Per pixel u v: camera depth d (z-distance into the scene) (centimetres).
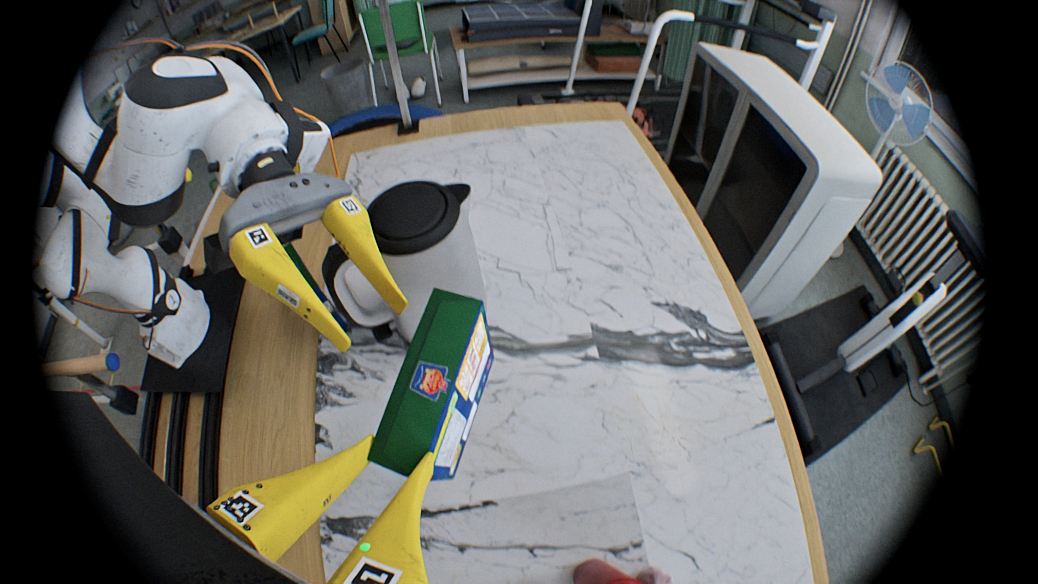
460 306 25.8
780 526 37.8
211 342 56.4
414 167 86.8
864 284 146.8
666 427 50.6
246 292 67.6
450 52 308.3
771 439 46.9
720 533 39.5
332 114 251.6
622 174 83.2
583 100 210.8
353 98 221.9
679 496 44.1
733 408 51.0
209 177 222.6
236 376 56.4
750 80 93.3
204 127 24.7
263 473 46.3
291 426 51.7
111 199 20.8
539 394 55.0
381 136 96.7
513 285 66.5
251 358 58.7
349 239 31.5
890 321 83.2
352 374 57.2
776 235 92.0
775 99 86.6
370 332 61.7
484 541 42.2
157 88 17.6
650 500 44.3
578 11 212.4
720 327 59.8
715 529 40.0
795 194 80.5
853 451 97.9
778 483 42.3
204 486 41.1
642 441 49.7
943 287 72.7
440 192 45.0
